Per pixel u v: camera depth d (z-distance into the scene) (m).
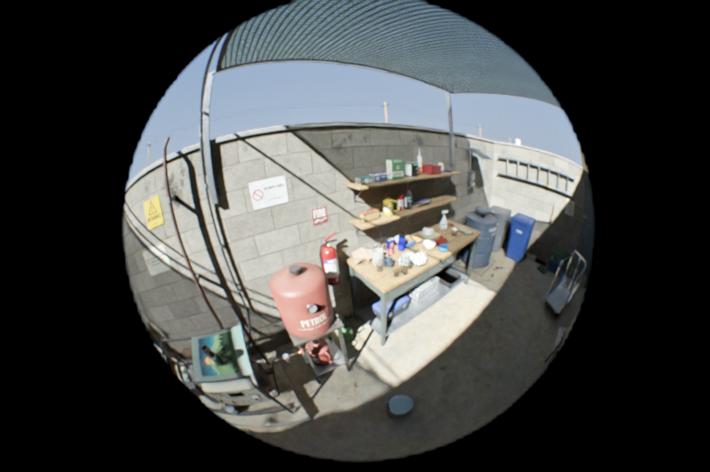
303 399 1.340
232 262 1.476
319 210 1.794
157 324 0.988
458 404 1.100
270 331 1.858
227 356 0.941
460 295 2.600
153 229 0.956
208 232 1.297
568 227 2.206
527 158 2.807
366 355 1.886
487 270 3.020
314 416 1.155
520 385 0.901
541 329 1.509
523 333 1.622
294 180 1.593
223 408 0.826
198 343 0.960
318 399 1.358
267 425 0.861
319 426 1.041
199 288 1.211
